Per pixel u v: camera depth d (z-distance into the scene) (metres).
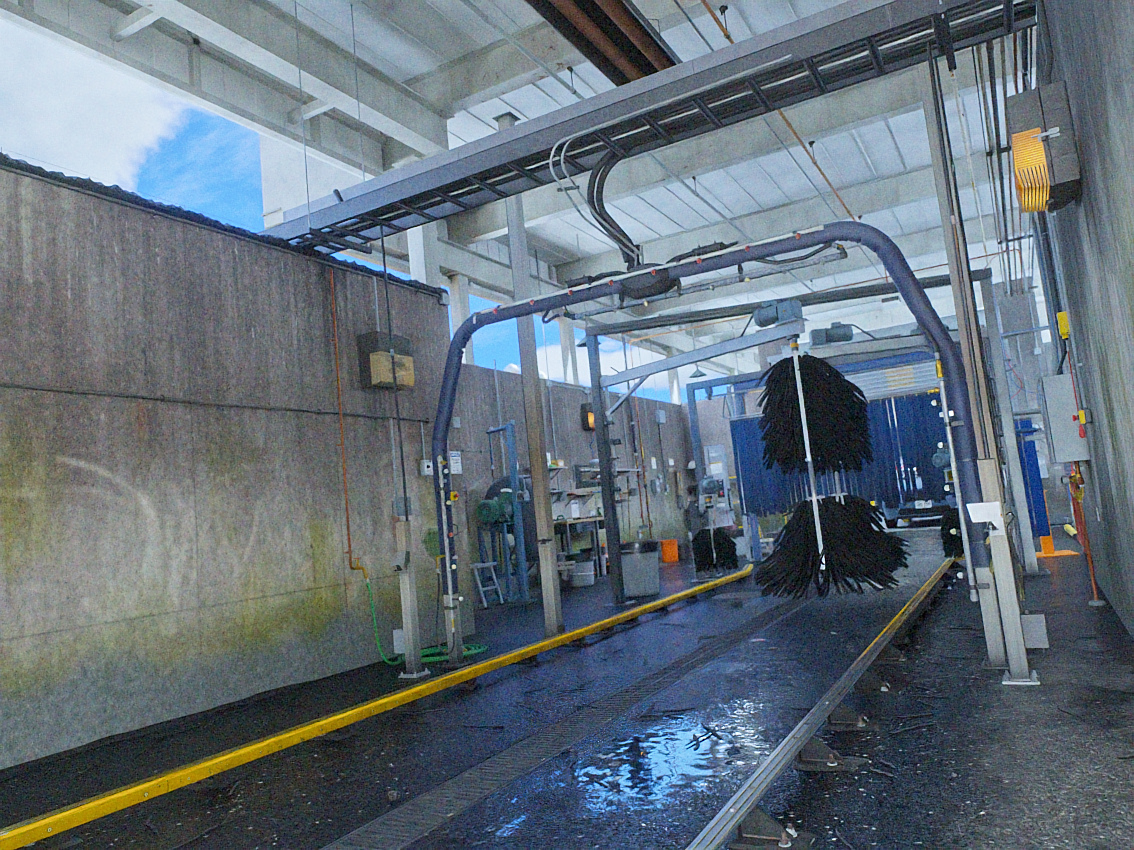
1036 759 2.725
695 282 15.901
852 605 6.717
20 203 4.382
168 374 5.005
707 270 4.945
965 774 2.652
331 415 6.145
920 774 2.692
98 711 4.358
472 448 10.762
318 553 5.842
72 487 4.407
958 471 4.213
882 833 2.265
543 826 2.563
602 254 13.521
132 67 5.516
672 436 16.989
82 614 4.358
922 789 2.559
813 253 4.661
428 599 6.808
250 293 5.643
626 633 6.406
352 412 6.344
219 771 3.335
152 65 5.748
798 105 9.000
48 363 4.390
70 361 4.494
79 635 4.329
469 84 7.487
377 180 6.094
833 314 20.037
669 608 7.704
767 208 12.164
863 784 2.652
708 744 3.258
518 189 5.559
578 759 3.229
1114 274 2.865
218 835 2.770
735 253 4.831
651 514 15.491
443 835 2.570
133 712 4.521
